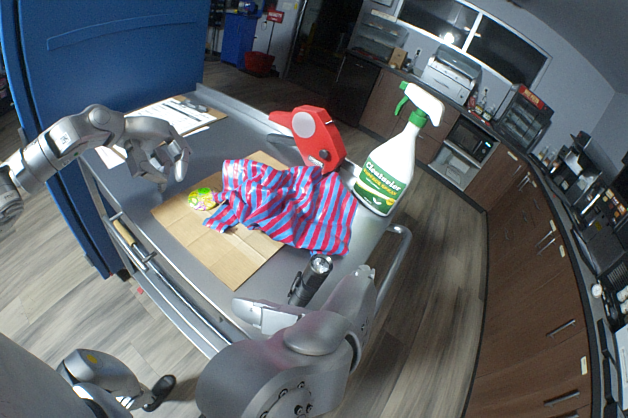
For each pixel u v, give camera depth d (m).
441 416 1.009
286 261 0.398
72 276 1.044
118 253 0.895
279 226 0.376
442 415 1.013
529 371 0.718
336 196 0.471
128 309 1.048
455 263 1.791
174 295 0.664
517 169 1.847
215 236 0.390
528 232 1.355
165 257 0.352
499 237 1.793
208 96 0.729
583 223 1.020
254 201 0.407
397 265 0.460
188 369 0.963
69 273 1.047
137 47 0.515
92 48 0.407
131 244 0.709
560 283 0.810
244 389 0.099
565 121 1.516
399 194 0.469
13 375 0.094
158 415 0.801
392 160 0.441
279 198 0.408
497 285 1.450
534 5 0.898
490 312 1.350
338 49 6.803
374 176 0.480
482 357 1.140
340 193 0.476
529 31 1.250
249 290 0.352
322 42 6.981
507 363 0.903
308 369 0.121
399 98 2.315
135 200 0.402
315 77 4.153
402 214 2.001
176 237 0.372
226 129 0.609
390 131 2.606
